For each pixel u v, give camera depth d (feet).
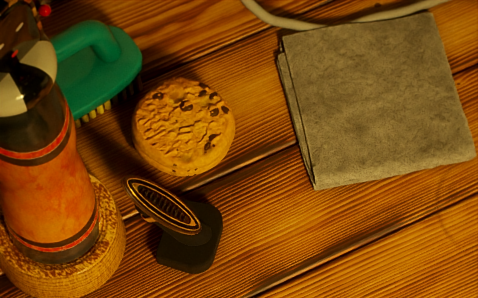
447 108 3.112
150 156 2.969
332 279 2.978
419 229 3.023
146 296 2.970
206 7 3.264
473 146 3.074
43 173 2.488
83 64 3.080
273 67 3.193
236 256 3.004
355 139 3.088
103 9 3.266
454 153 3.060
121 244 2.962
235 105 3.154
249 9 3.124
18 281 2.930
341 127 3.101
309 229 3.028
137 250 3.013
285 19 3.175
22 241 2.805
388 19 3.229
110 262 2.932
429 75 3.149
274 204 3.053
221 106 3.005
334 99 3.129
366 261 2.994
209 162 2.969
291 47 3.182
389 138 3.088
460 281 2.973
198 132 2.974
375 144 3.082
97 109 3.134
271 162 3.095
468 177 3.075
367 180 3.069
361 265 2.991
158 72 3.196
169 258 2.953
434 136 3.084
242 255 3.005
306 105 3.123
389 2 3.262
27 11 2.153
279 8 3.260
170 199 2.875
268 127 3.130
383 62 3.167
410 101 3.126
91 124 3.139
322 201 3.055
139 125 2.973
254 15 3.253
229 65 3.197
